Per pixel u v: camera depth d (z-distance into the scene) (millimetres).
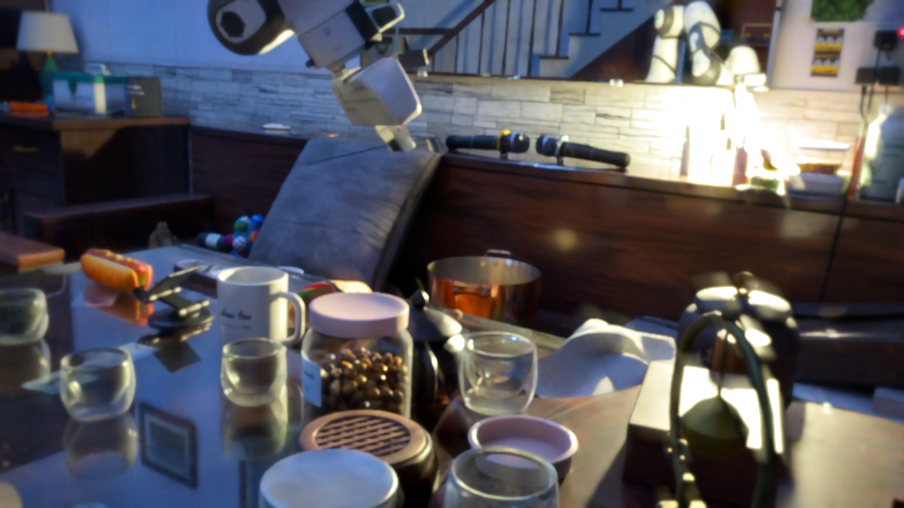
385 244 1793
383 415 659
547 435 616
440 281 1565
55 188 2490
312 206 1861
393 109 937
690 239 1595
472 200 1884
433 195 1948
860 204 1405
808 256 1472
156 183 2728
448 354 829
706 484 547
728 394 619
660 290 1649
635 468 564
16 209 2665
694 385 634
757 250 1523
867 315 1254
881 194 1432
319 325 691
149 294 1080
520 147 1878
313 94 2428
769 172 1700
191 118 2780
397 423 649
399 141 1021
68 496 668
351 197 1824
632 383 911
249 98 2594
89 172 2519
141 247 2236
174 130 2752
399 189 1825
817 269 1467
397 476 578
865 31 1558
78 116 2582
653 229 1636
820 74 1614
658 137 1827
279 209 1930
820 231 1453
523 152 1895
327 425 643
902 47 1510
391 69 936
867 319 1262
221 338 946
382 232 1792
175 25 2751
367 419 654
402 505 578
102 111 2726
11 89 3097
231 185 2377
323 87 2399
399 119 942
